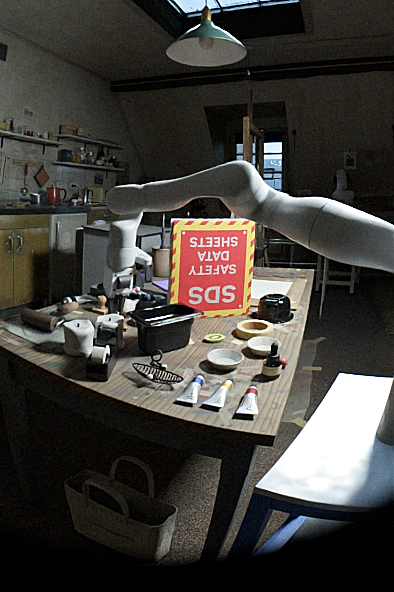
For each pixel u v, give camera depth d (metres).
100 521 0.449
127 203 0.815
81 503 0.494
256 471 0.811
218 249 1.005
